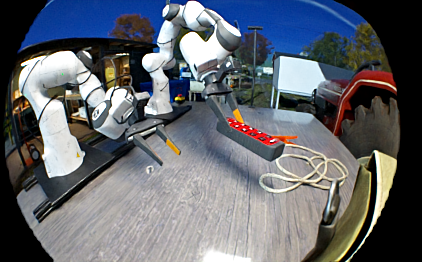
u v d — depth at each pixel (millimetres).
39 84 252
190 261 213
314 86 2526
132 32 14711
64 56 285
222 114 415
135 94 373
